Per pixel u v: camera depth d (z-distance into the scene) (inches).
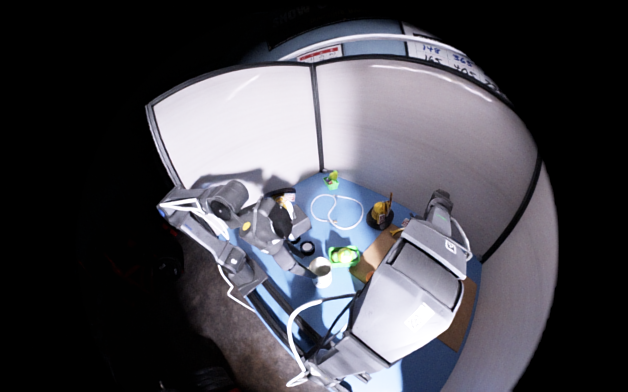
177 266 53.95
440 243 4.69
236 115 18.23
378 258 23.67
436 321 3.23
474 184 14.97
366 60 11.20
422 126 16.36
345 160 35.33
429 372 11.66
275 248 12.41
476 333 11.00
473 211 17.79
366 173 33.58
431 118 13.88
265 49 18.53
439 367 11.58
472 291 16.88
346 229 28.24
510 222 10.35
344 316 18.92
